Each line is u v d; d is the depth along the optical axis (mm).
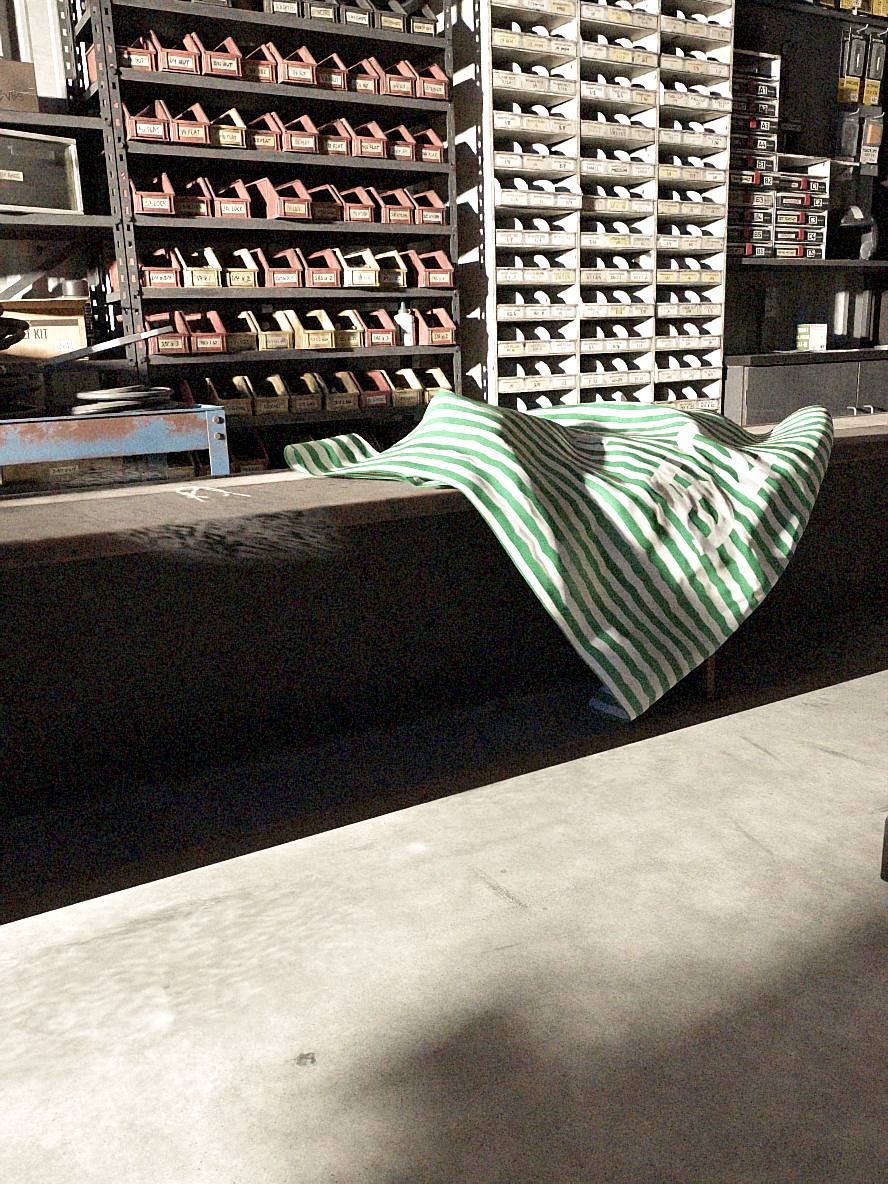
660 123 3213
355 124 2910
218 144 2406
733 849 1900
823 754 2316
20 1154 1227
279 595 535
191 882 1847
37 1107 1304
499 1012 1459
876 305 4305
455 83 2906
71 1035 1440
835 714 2557
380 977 1549
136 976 1572
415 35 2619
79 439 1719
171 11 2312
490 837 1978
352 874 1856
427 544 576
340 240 2954
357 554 554
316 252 2736
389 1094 1306
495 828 2014
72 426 1709
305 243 2902
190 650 516
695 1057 1354
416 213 2735
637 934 1639
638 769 2269
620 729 583
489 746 563
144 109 2442
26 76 2290
